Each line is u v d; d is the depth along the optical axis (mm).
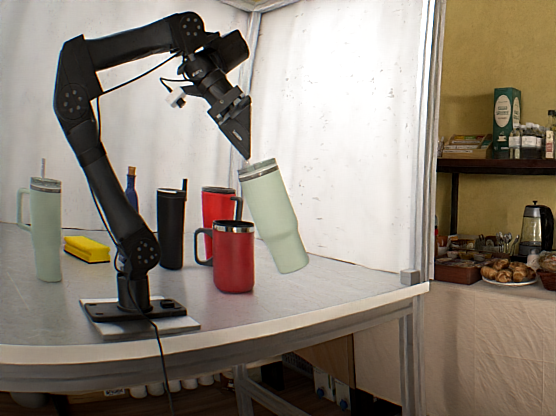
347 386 1649
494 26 2463
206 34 696
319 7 1518
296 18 1561
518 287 1454
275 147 1500
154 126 1245
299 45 1535
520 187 2231
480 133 2379
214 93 662
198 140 1418
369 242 1225
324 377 1717
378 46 1357
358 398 1559
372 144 1288
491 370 1321
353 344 1598
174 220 850
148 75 1226
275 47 1591
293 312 729
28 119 786
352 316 865
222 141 1523
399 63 1305
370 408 1521
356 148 1328
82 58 443
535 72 2310
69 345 314
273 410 1225
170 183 1292
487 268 1496
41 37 832
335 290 930
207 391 1447
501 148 2125
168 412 1151
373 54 1363
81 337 351
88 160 454
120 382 376
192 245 1133
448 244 1971
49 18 856
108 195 480
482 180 2325
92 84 457
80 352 327
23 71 766
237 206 995
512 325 1324
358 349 1553
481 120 2391
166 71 1305
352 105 1362
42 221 477
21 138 754
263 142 1527
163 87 1292
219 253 773
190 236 1263
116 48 508
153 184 1223
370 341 1536
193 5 1407
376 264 1205
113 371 378
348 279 1050
